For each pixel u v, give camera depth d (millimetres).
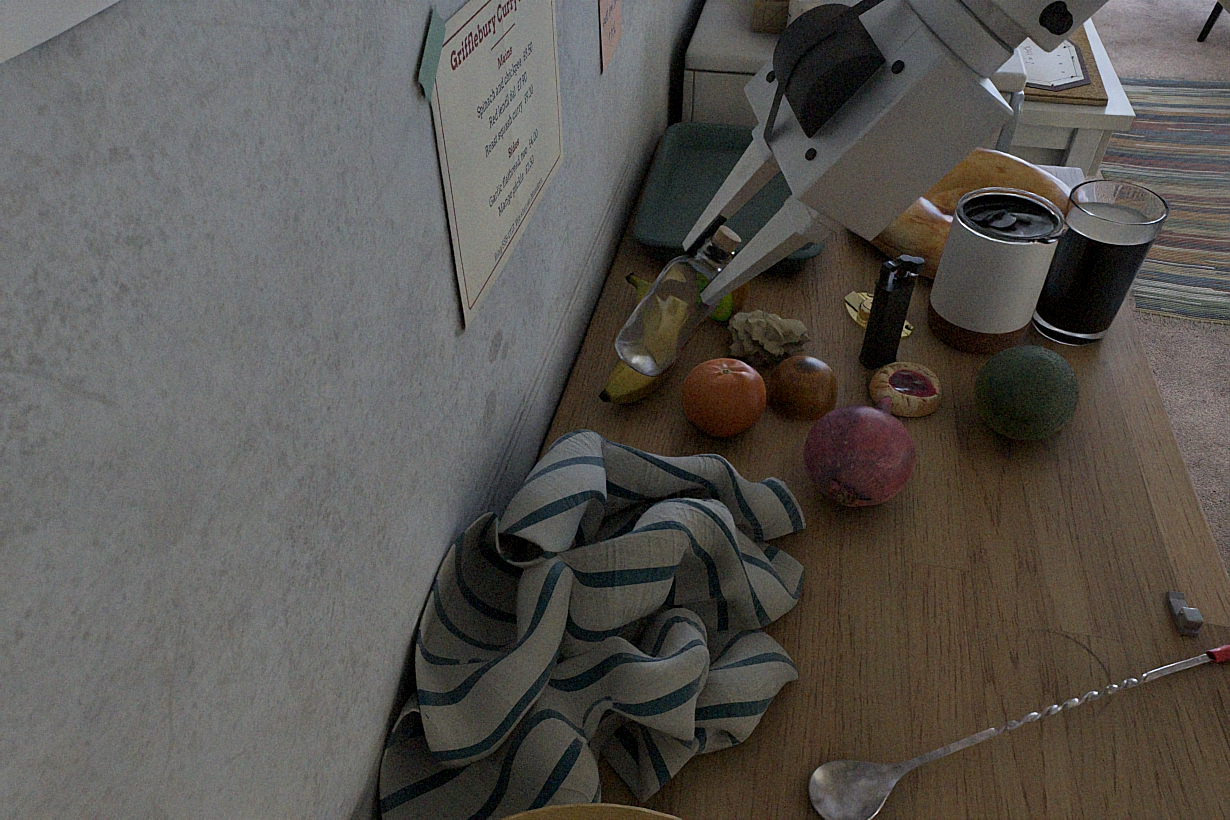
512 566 570
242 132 274
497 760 476
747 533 606
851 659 552
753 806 487
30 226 204
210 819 308
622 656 483
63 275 214
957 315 752
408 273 406
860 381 744
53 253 211
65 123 210
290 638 344
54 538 222
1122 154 2945
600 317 810
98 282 225
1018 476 665
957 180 933
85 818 250
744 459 678
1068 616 576
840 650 557
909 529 628
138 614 256
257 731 330
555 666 498
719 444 689
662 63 1036
